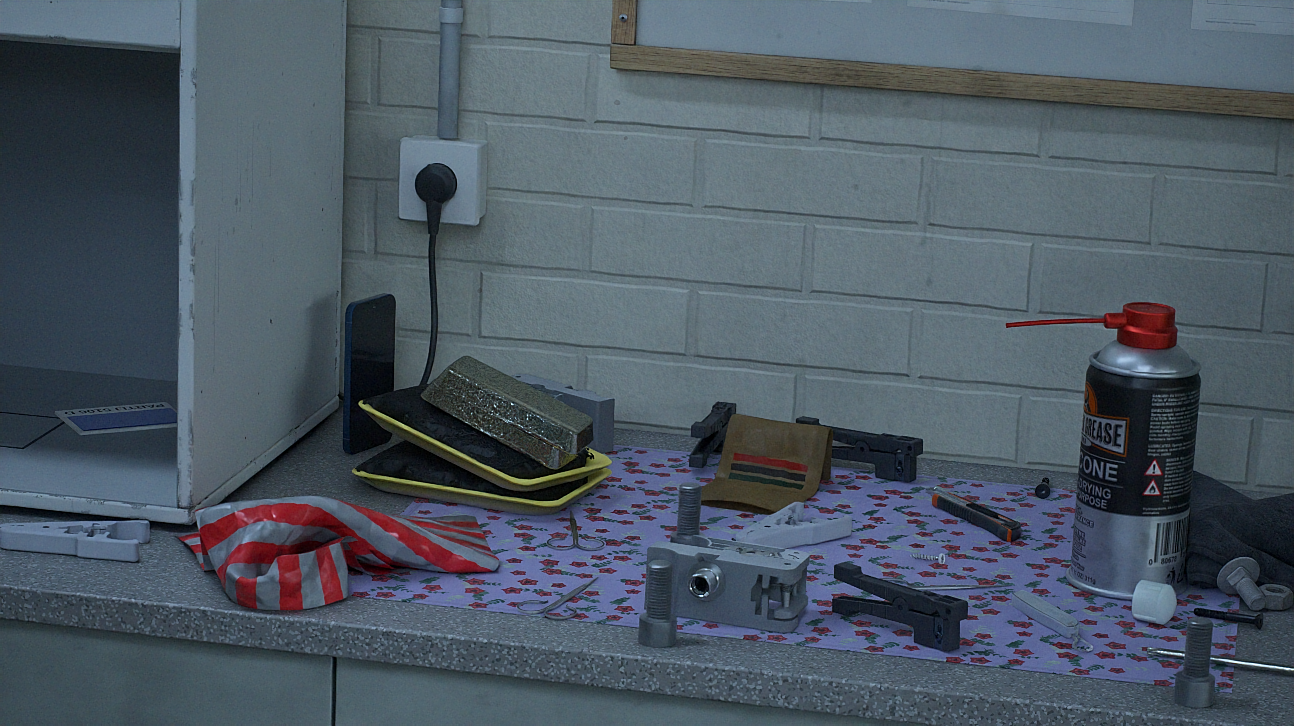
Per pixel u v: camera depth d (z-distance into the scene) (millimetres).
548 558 2638
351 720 2493
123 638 2519
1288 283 2895
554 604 2510
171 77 3000
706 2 2937
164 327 3062
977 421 2988
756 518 2780
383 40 3024
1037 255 2938
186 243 2600
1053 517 2824
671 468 2927
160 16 2558
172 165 3020
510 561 2625
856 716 2381
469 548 2591
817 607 2541
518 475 2754
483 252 3053
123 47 2603
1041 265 2940
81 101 3025
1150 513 2578
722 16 2936
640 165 2999
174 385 3056
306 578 2473
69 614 2501
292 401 2906
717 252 3003
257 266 2768
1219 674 2423
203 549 2550
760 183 2978
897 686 2369
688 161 2988
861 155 2951
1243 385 2925
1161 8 2849
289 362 2886
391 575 2574
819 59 2921
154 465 2780
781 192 2976
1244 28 2837
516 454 2768
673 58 2950
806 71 2926
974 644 2468
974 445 2994
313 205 2914
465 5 2999
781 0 2921
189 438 2641
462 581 2567
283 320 2857
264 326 2804
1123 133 2895
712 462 2953
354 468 2814
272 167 2784
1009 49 2887
